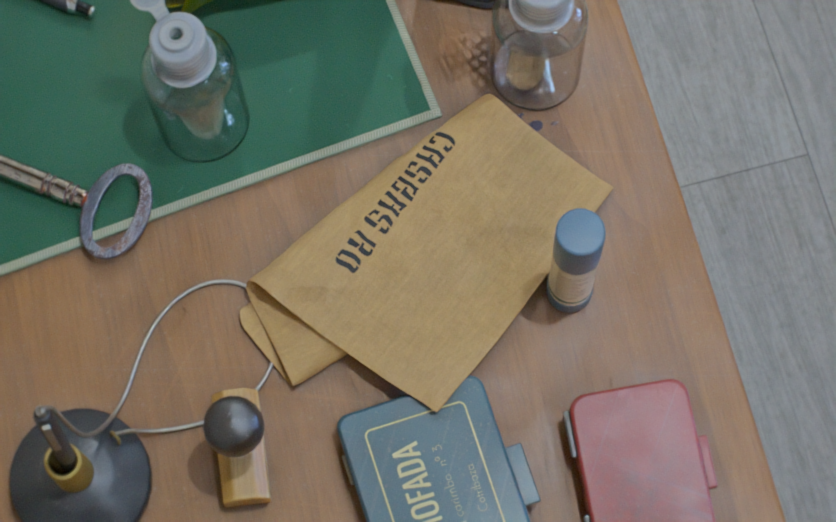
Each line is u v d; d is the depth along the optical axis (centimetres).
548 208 100.8
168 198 102.0
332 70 104.2
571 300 98.1
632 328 99.9
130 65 104.5
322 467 97.8
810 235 185.6
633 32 192.5
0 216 101.8
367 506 95.4
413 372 97.4
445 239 99.9
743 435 98.0
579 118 103.6
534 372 99.2
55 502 95.6
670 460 95.4
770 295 183.7
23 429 98.6
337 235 99.5
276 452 98.1
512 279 99.7
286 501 97.3
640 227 101.6
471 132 101.3
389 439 96.4
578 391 98.9
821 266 184.6
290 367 98.3
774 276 184.3
